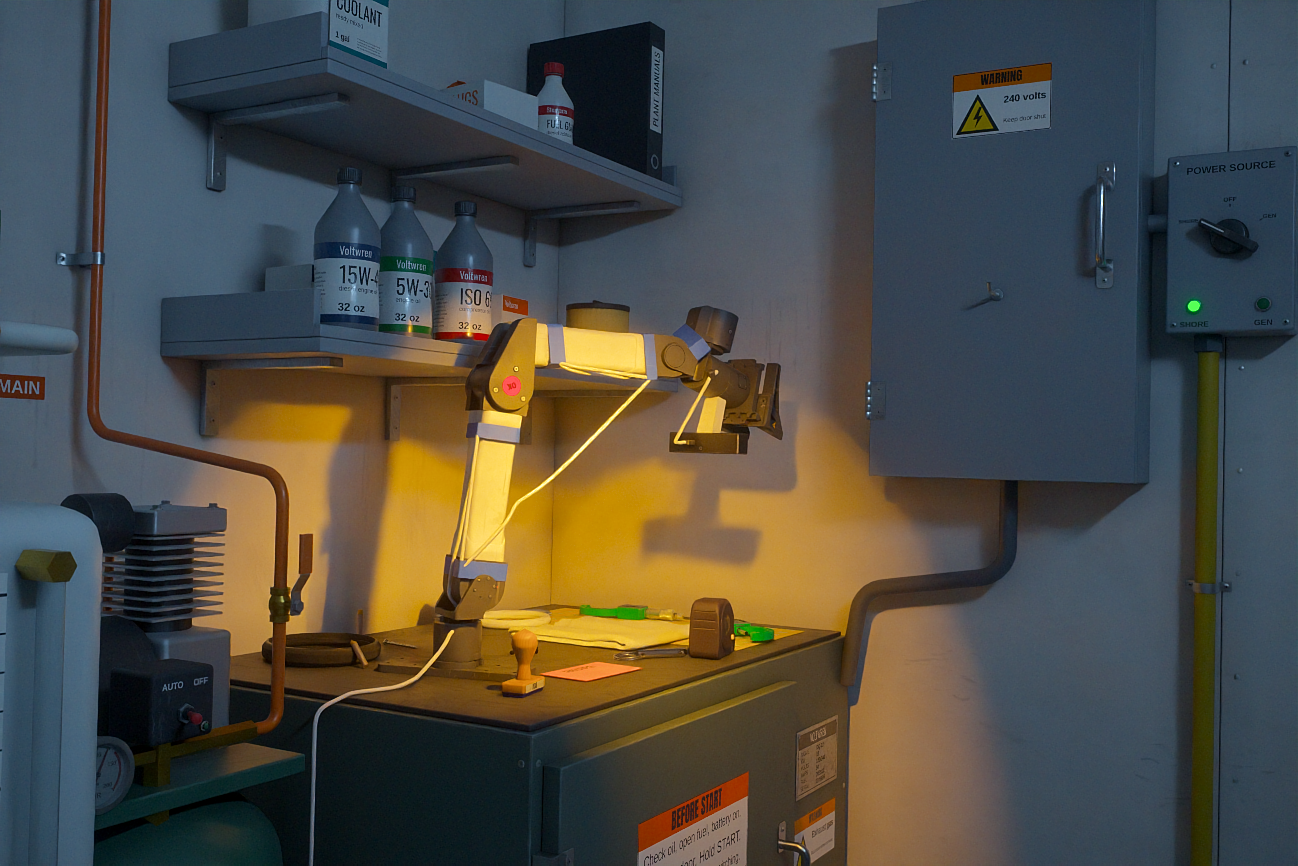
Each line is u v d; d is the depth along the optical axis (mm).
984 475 1903
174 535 1374
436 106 1700
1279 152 1762
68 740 906
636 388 2201
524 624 2053
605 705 1467
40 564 856
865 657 2135
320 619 1922
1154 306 1919
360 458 1994
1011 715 2010
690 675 1661
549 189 2172
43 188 1514
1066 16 1860
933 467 1943
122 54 1608
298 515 1880
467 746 1365
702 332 1800
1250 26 1862
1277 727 1820
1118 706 1929
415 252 1735
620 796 1433
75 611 910
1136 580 1921
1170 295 1828
